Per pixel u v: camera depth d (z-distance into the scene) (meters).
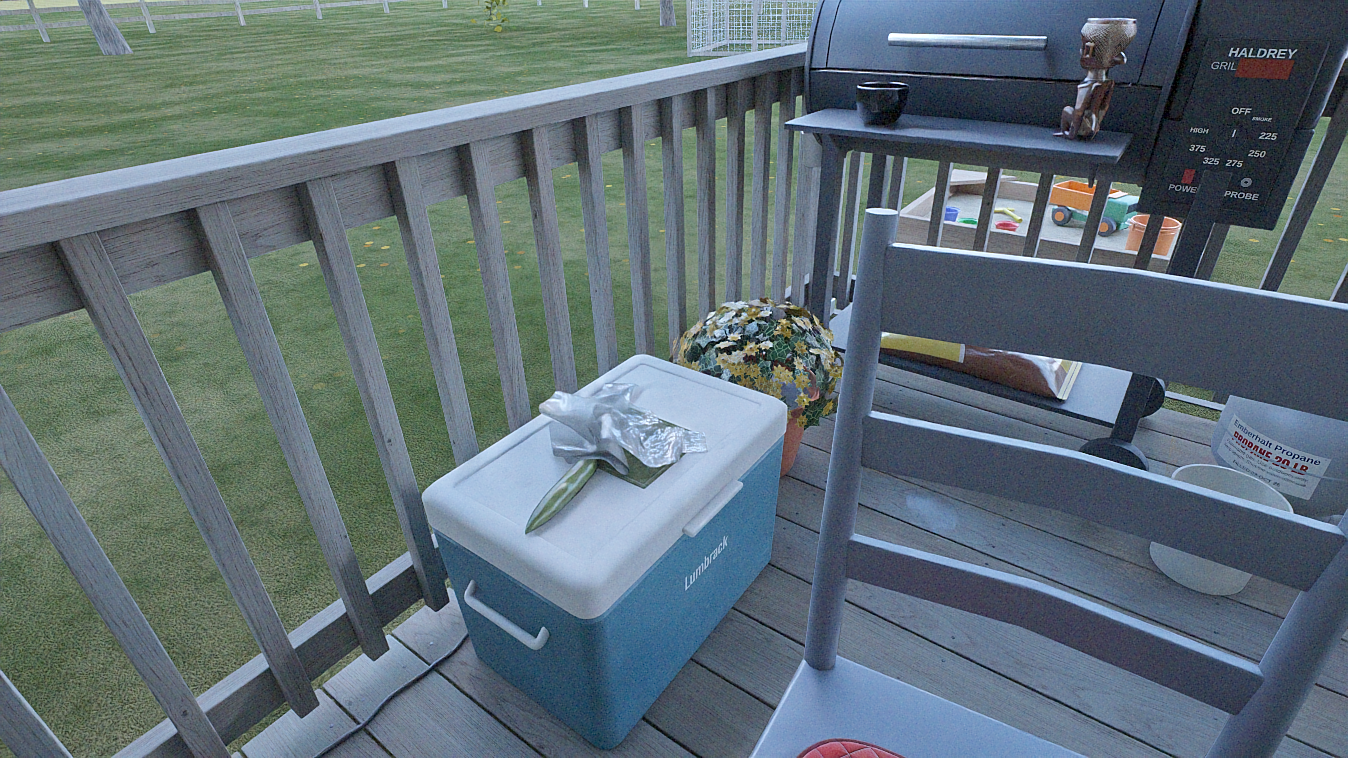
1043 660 1.247
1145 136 1.299
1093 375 1.752
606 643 0.982
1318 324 0.429
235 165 0.797
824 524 0.658
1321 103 1.155
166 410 0.822
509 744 1.136
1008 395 1.687
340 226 0.932
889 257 0.539
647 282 1.540
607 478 1.108
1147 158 1.327
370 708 1.199
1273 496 1.347
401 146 0.955
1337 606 0.470
